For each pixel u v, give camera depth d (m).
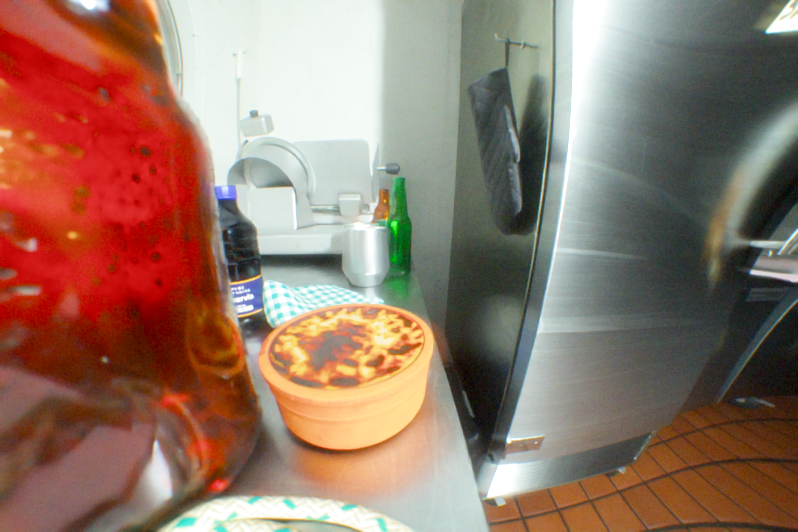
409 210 1.124
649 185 0.354
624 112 0.313
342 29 0.840
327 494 0.101
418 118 0.994
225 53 0.637
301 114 0.955
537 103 0.392
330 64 0.892
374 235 0.379
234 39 0.660
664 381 0.524
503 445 0.544
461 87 0.896
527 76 0.412
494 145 0.470
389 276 0.481
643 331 0.457
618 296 0.422
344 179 0.698
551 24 0.308
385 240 0.402
